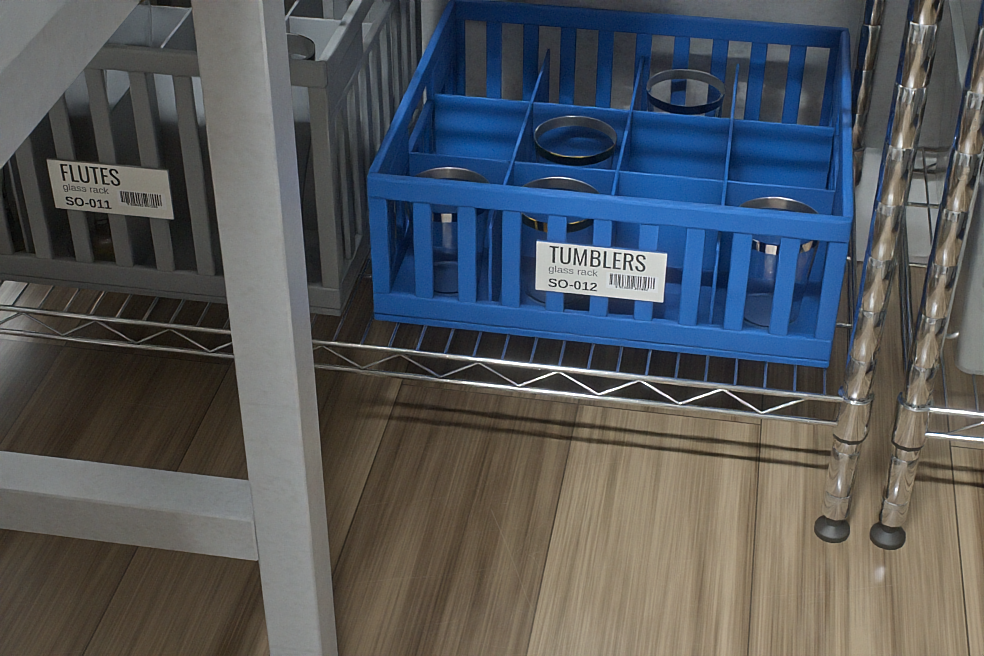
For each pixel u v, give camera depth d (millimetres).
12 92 573
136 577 1361
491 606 1333
